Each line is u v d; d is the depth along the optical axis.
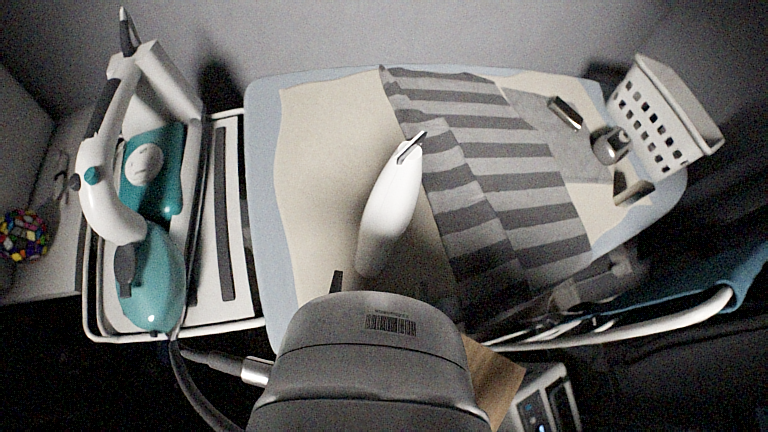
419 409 0.055
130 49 0.190
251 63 0.451
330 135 0.333
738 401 0.245
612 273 0.917
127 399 0.671
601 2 0.448
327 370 0.075
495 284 0.279
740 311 0.305
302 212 0.286
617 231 0.349
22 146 0.231
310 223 0.283
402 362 0.080
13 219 0.177
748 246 0.234
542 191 0.347
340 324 0.092
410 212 0.163
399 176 0.131
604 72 0.710
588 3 0.453
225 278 0.257
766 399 0.198
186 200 0.249
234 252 0.274
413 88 0.389
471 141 0.360
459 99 0.395
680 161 0.355
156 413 0.750
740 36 0.301
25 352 0.333
